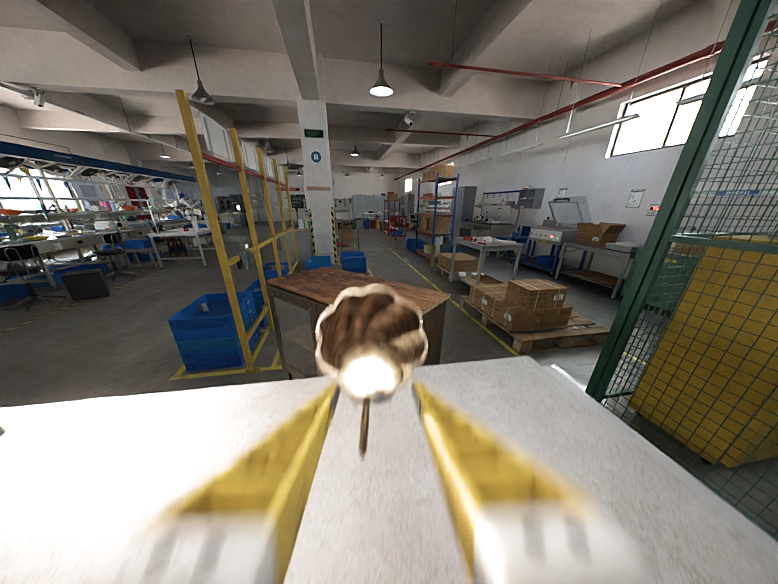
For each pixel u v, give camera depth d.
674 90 3.297
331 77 4.353
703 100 0.980
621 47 3.782
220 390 0.581
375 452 0.438
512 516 0.059
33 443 0.448
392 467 0.413
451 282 4.249
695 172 1.025
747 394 1.114
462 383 0.608
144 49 3.799
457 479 0.072
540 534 0.054
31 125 6.653
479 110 4.980
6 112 6.330
